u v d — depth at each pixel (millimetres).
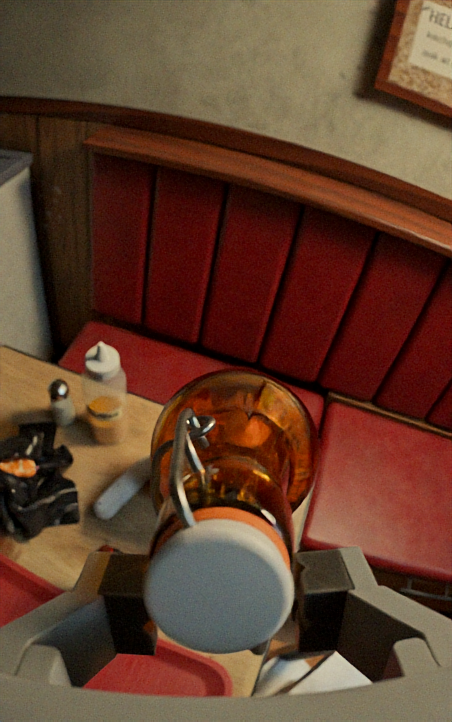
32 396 733
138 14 749
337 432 1121
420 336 994
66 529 599
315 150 878
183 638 64
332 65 734
